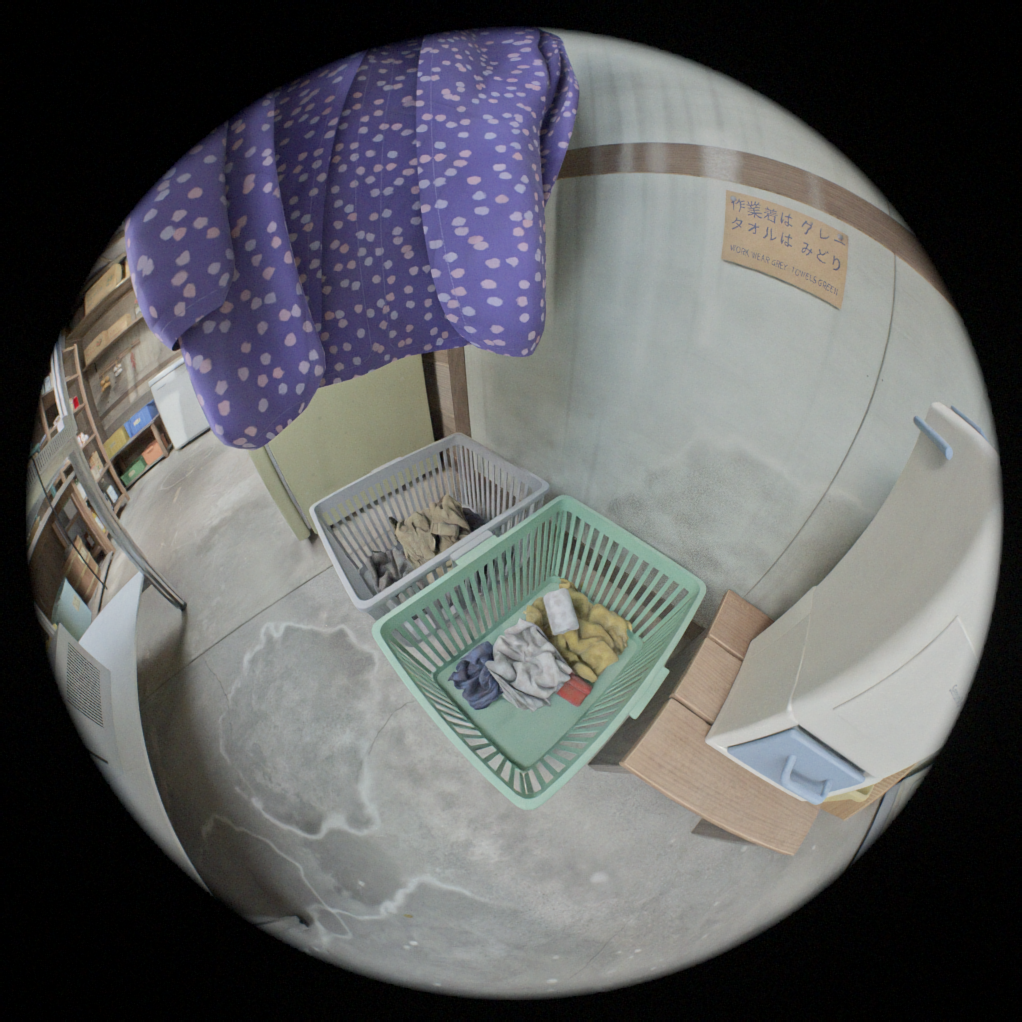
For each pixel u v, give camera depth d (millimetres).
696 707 282
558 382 582
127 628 279
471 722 512
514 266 237
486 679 557
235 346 141
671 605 638
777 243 157
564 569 734
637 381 455
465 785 418
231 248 84
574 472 685
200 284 75
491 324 282
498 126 115
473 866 277
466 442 808
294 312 156
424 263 259
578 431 613
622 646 614
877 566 112
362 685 560
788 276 178
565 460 687
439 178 159
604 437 571
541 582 742
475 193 179
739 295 252
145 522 914
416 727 504
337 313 250
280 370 184
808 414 260
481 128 116
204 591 674
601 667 569
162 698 334
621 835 317
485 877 257
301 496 754
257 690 491
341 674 572
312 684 540
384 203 178
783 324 227
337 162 109
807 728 120
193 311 83
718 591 515
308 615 678
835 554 289
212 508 1003
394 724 503
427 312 316
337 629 658
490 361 694
